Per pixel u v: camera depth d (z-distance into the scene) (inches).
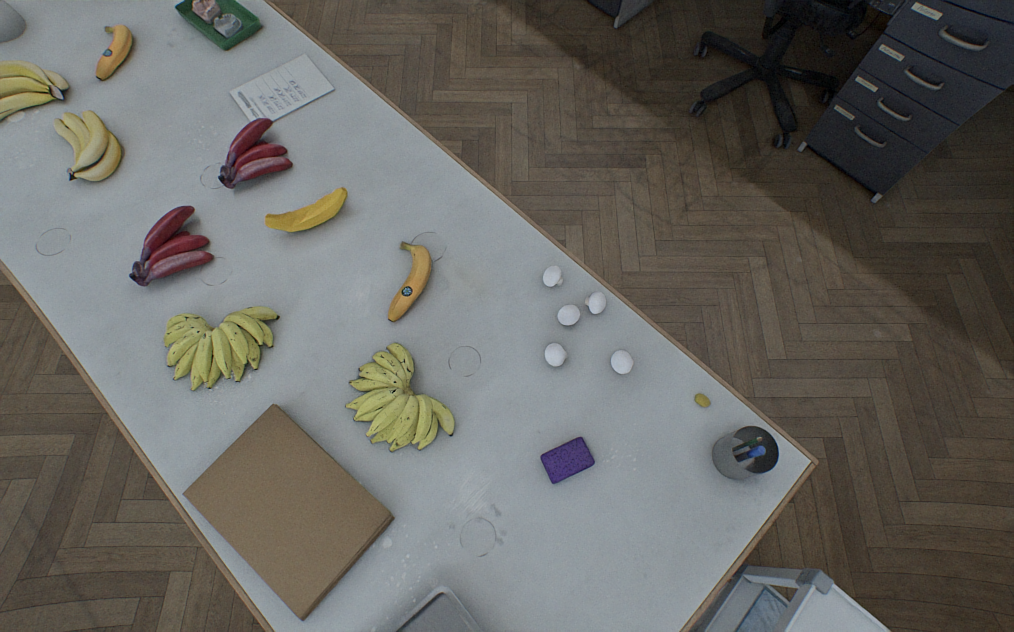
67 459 72.67
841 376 77.75
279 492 38.20
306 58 55.57
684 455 40.36
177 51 56.32
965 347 79.56
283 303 45.05
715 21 106.10
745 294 82.80
